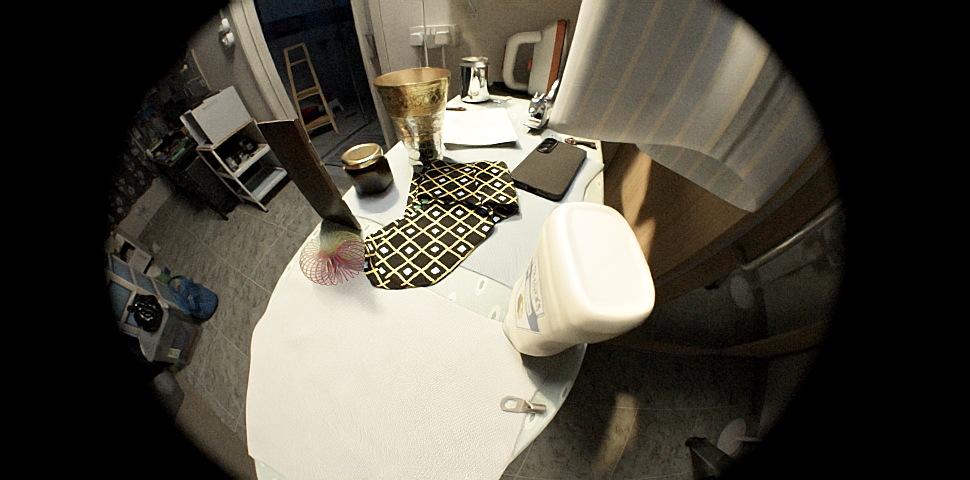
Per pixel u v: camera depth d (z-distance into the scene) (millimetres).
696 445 504
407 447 138
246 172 1443
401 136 287
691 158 89
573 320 78
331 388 164
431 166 318
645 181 456
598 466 592
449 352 193
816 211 104
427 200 285
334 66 2087
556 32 367
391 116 255
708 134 51
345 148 1833
